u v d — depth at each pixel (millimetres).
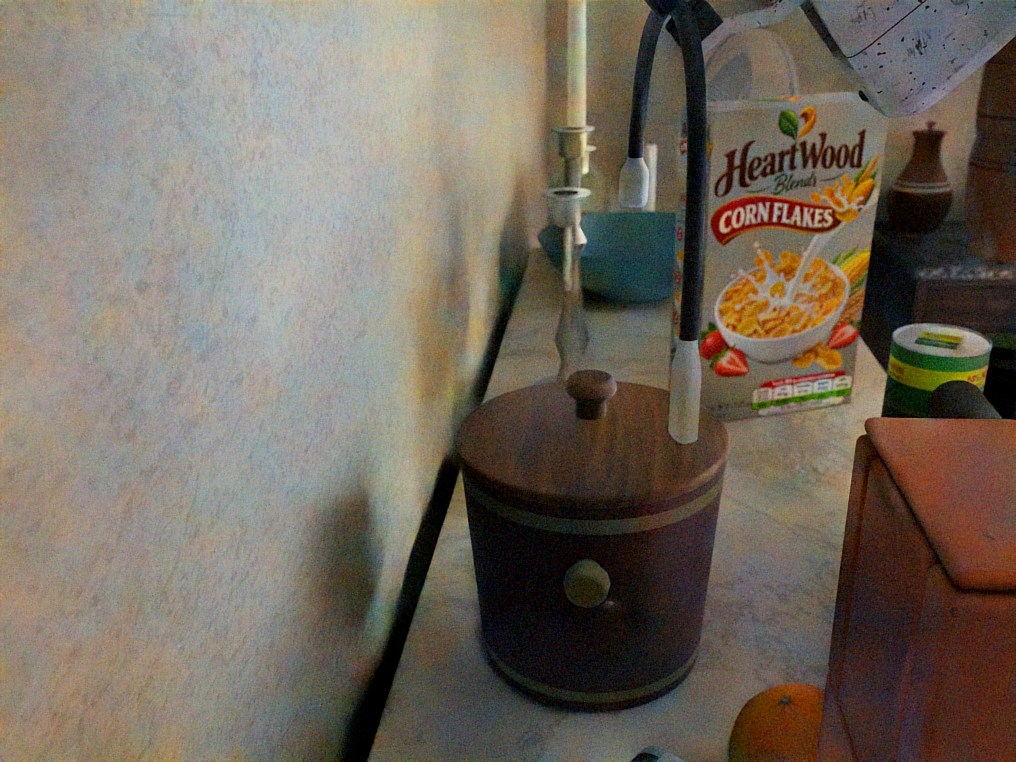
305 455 506
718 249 903
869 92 388
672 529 541
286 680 484
